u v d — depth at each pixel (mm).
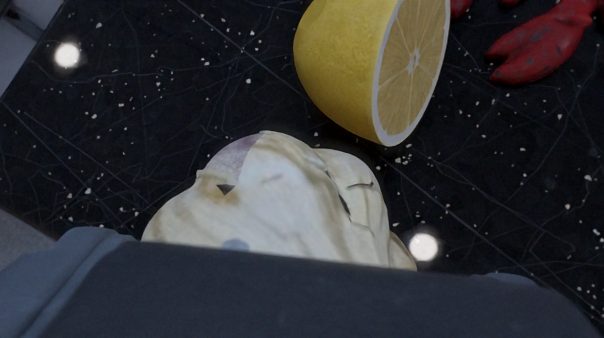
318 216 114
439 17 216
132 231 245
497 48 230
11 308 78
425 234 228
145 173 248
